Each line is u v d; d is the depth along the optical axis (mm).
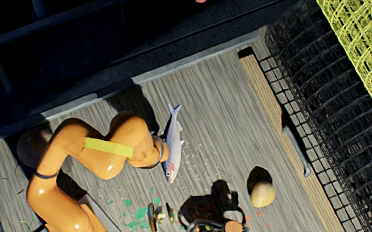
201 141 2048
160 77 2117
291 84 2043
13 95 2931
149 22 3081
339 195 2000
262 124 2071
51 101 2938
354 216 1979
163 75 2112
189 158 2029
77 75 2983
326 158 1915
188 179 2006
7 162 2012
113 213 1966
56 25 3066
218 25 3085
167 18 3090
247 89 2110
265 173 2018
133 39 3050
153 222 1949
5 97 2940
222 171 2017
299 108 2092
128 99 2090
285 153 2041
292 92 1999
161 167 2017
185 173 2012
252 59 2122
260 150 2042
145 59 3017
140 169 2014
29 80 2970
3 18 3069
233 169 2020
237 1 3129
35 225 1949
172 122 2052
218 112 2081
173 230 1953
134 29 3067
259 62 2143
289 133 1991
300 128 2070
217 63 2138
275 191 2000
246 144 2048
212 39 3059
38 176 1650
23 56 3006
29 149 1926
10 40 2757
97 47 3032
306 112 2088
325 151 1970
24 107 2926
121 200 1980
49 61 3003
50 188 1687
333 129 2071
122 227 1953
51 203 1669
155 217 1950
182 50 3037
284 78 1997
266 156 2036
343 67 1950
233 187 2001
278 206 1984
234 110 2085
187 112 2079
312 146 2045
